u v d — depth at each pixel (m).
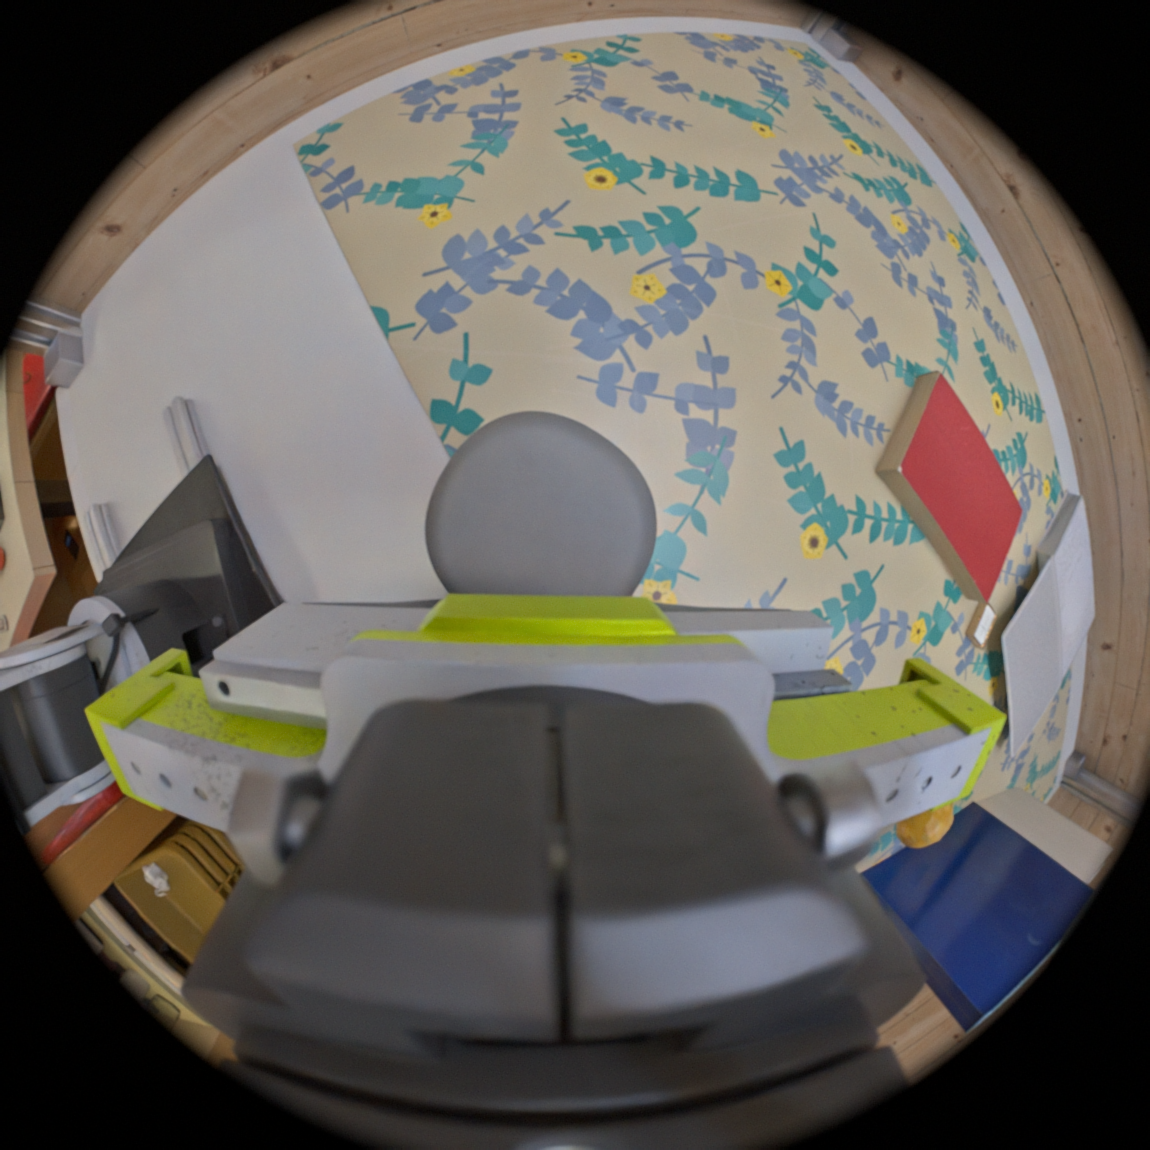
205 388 0.224
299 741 0.057
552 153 0.220
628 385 0.251
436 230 0.224
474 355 0.240
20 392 0.345
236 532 0.217
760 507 0.269
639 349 0.248
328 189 0.207
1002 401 0.278
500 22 0.169
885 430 0.270
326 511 0.247
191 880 0.538
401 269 0.226
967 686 0.315
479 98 0.203
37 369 0.504
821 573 0.279
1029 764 0.365
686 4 0.169
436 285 0.231
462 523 0.115
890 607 0.290
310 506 0.246
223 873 0.488
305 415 0.237
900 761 0.055
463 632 0.053
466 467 0.112
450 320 0.235
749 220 0.239
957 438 0.249
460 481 0.113
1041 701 0.309
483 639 0.051
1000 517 0.264
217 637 0.203
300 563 0.250
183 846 0.456
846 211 0.241
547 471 0.115
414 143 0.207
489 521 0.116
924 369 0.266
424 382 0.240
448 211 0.222
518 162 0.219
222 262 0.207
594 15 0.181
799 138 0.227
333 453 0.243
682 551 0.268
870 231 0.245
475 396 0.244
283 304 0.222
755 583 0.275
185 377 0.219
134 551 0.209
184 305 0.208
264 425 0.234
